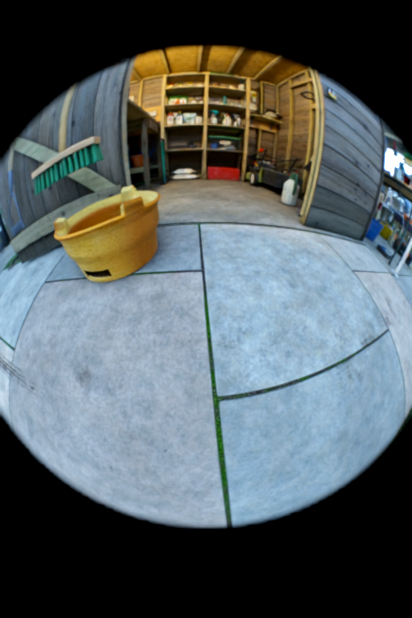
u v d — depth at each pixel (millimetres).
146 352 244
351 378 182
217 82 561
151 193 409
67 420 112
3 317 196
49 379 156
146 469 92
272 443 132
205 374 224
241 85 563
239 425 162
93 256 279
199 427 161
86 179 359
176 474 93
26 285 337
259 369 228
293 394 189
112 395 180
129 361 229
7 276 383
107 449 102
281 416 165
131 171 1108
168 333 274
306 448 107
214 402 193
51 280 363
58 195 347
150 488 58
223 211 711
